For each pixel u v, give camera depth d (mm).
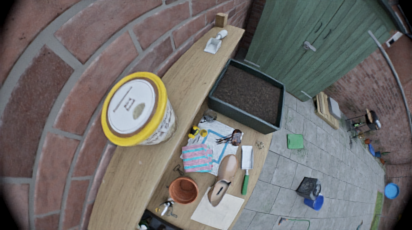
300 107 1595
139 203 152
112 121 112
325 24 493
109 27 95
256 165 482
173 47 284
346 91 1198
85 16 53
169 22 208
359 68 685
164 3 157
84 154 123
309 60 969
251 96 534
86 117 120
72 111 90
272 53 1258
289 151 1292
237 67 614
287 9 647
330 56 706
